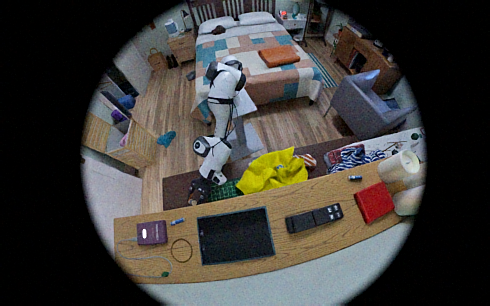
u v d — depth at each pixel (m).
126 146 1.361
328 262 0.282
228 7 2.135
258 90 1.684
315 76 1.630
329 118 2.023
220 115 0.673
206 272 0.323
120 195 1.374
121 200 1.373
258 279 0.290
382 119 1.155
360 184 0.387
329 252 0.326
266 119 2.062
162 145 1.997
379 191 0.358
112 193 1.268
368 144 1.026
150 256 0.339
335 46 2.491
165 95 2.410
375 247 0.261
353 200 0.372
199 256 0.339
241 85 0.720
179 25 2.212
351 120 1.528
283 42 1.889
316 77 1.638
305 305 0.159
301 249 0.335
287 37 1.944
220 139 0.611
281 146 1.887
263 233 0.348
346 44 2.018
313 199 0.382
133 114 2.302
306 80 1.670
